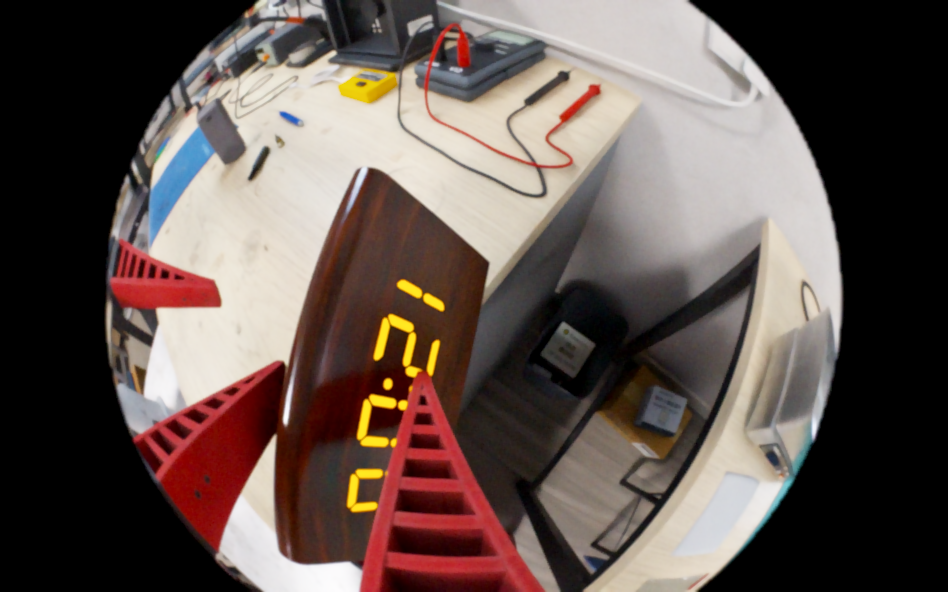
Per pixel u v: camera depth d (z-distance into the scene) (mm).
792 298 214
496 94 287
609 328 781
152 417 277
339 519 73
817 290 215
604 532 732
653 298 641
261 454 73
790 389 127
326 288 79
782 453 119
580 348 873
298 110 310
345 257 83
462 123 270
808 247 206
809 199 156
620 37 237
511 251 221
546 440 863
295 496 63
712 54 151
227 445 57
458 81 257
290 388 72
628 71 281
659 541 154
